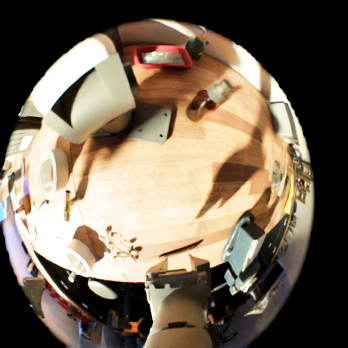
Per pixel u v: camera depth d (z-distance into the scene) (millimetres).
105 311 1083
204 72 120
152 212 217
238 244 237
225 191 217
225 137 179
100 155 175
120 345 1101
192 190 210
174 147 183
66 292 516
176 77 132
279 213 300
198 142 181
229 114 160
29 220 190
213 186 211
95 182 189
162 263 156
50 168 158
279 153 187
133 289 1600
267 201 250
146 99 149
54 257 257
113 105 55
